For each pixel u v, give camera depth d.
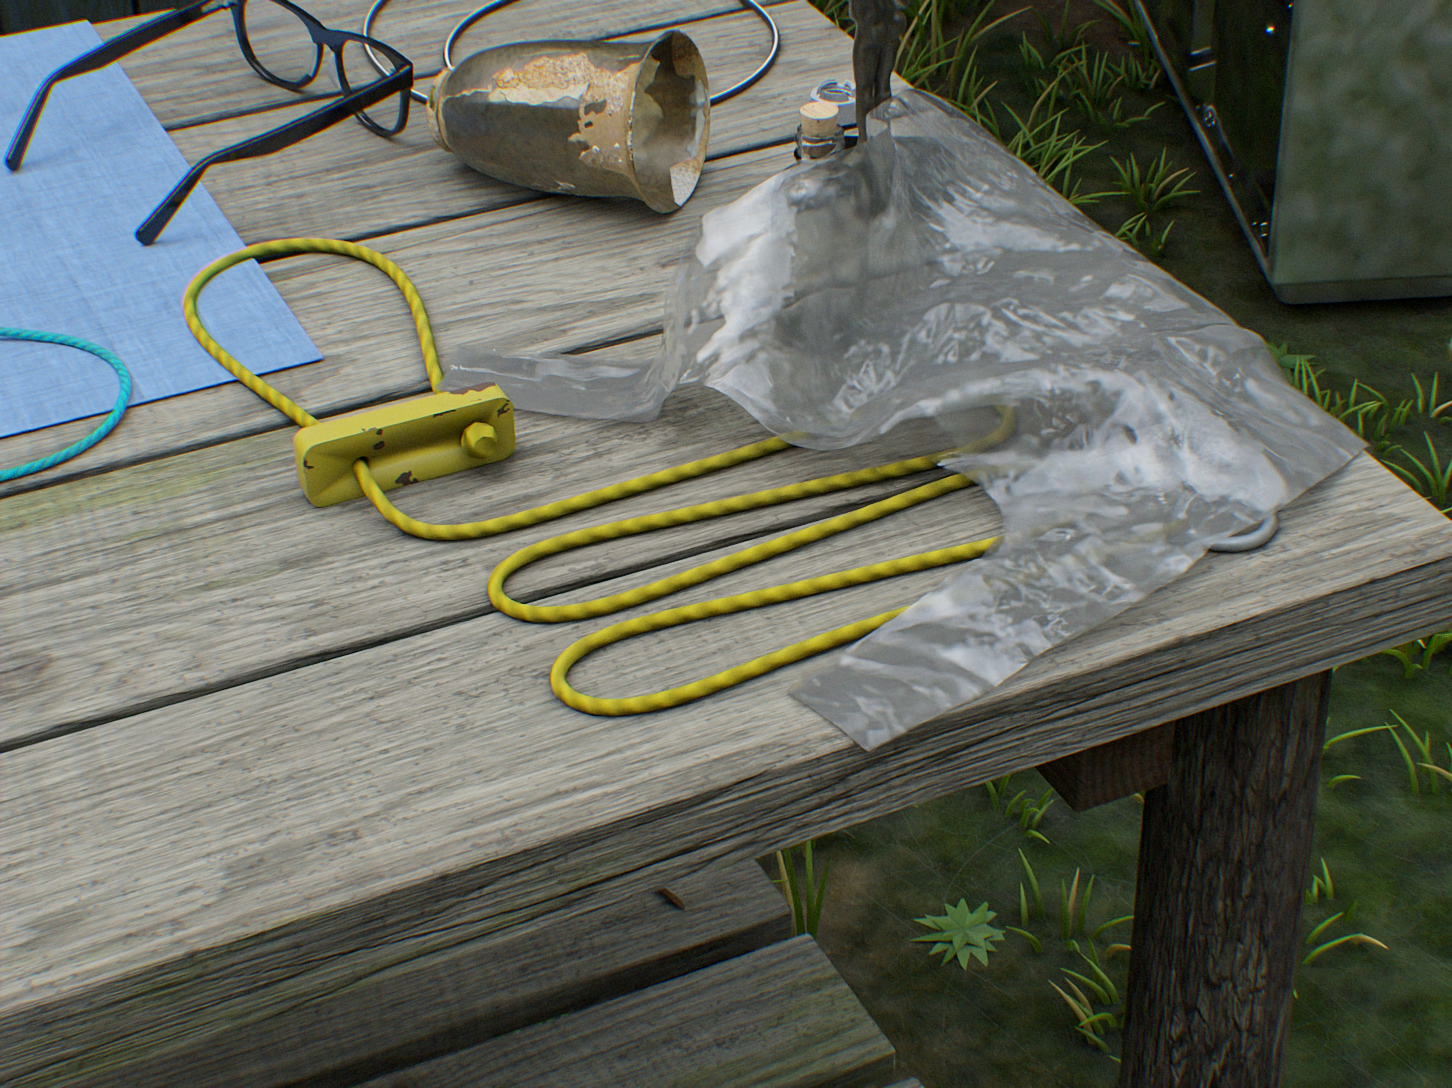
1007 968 1.922
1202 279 2.714
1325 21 2.470
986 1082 1.835
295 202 1.273
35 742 0.958
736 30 1.422
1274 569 1.025
